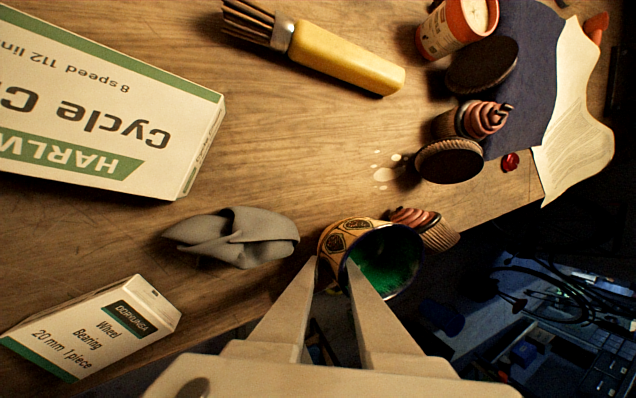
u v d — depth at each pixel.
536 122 0.288
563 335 2.501
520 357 2.248
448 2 0.168
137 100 0.102
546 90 0.275
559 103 0.368
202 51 0.133
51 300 0.118
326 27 0.166
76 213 0.118
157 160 0.108
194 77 0.133
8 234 0.108
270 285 0.176
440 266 1.793
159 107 0.106
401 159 0.221
